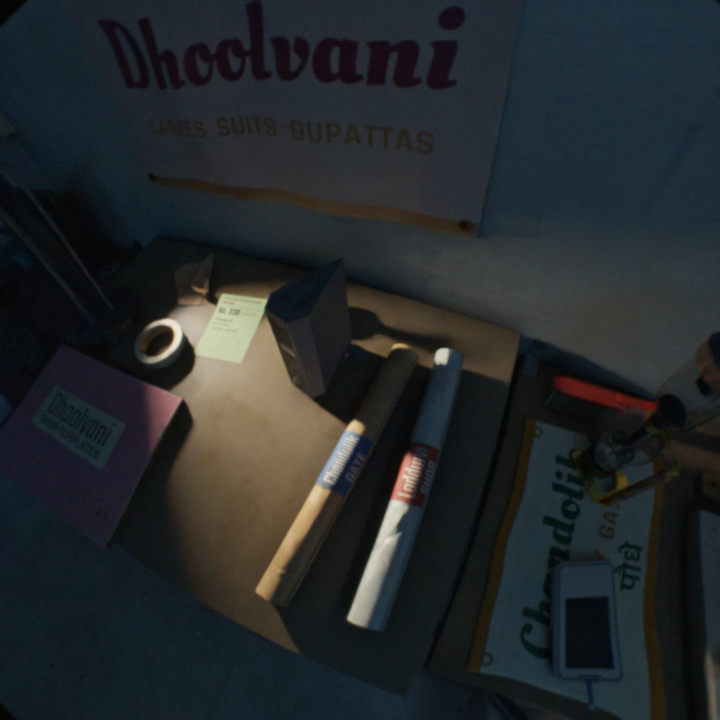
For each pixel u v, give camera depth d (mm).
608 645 433
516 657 455
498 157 449
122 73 498
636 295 524
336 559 485
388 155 503
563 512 577
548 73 329
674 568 505
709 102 286
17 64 561
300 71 422
